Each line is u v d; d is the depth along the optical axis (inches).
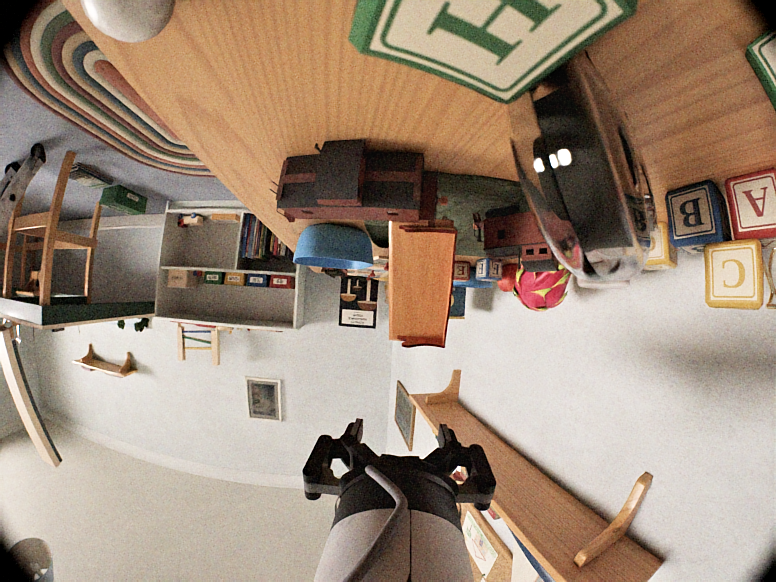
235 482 64.28
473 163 5.48
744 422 3.90
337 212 5.77
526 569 11.98
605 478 11.22
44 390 43.24
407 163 5.07
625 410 11.38
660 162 3.29
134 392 59.19
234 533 43.25
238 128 4.05
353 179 4.64
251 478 67.53
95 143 20.33
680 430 7.38
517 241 6.80
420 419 49.56
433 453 6.86
